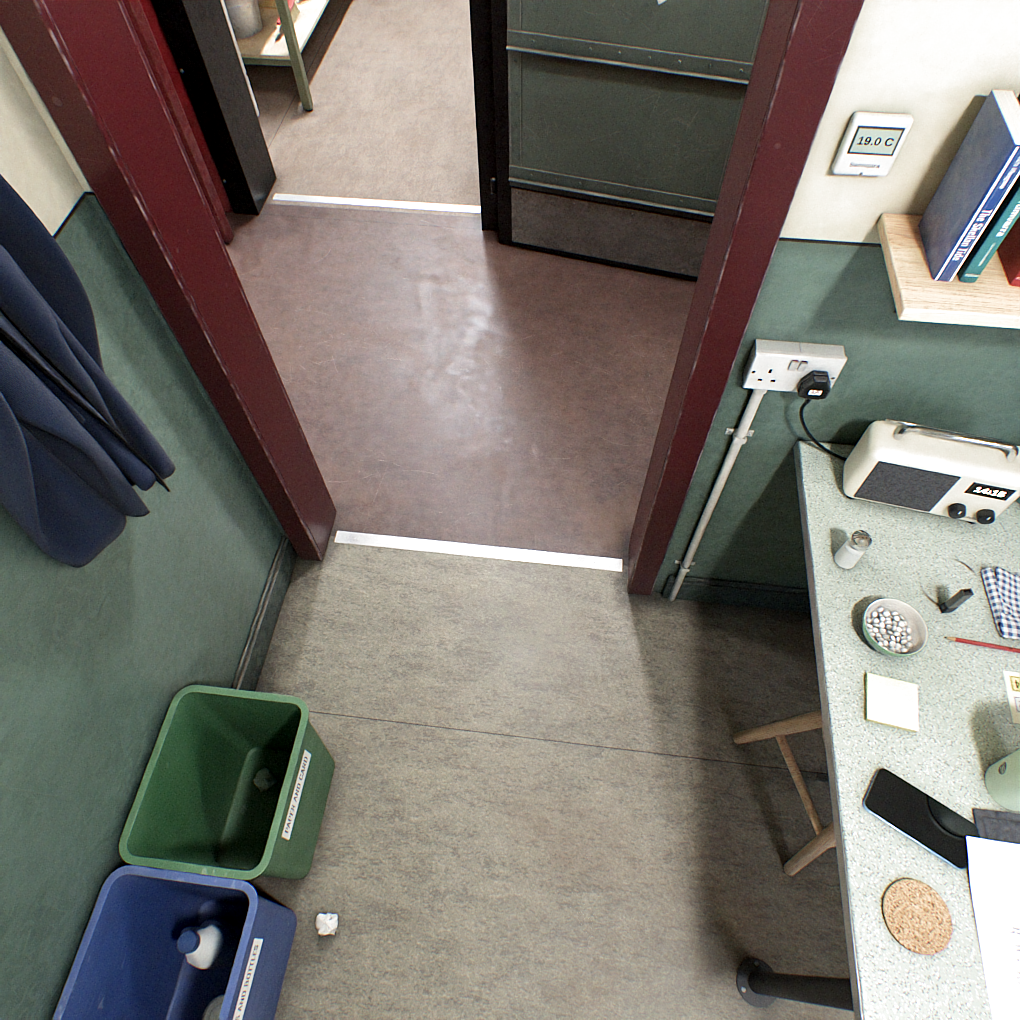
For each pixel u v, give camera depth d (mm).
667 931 1599
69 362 941
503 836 1706
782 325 1164
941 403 1269
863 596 1218
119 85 1028
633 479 2244
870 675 1135
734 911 1617
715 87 2126
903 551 1263
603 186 2496
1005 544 1267
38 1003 1182
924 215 942
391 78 3524
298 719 1570
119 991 1355
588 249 2736
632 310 2642
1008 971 930
